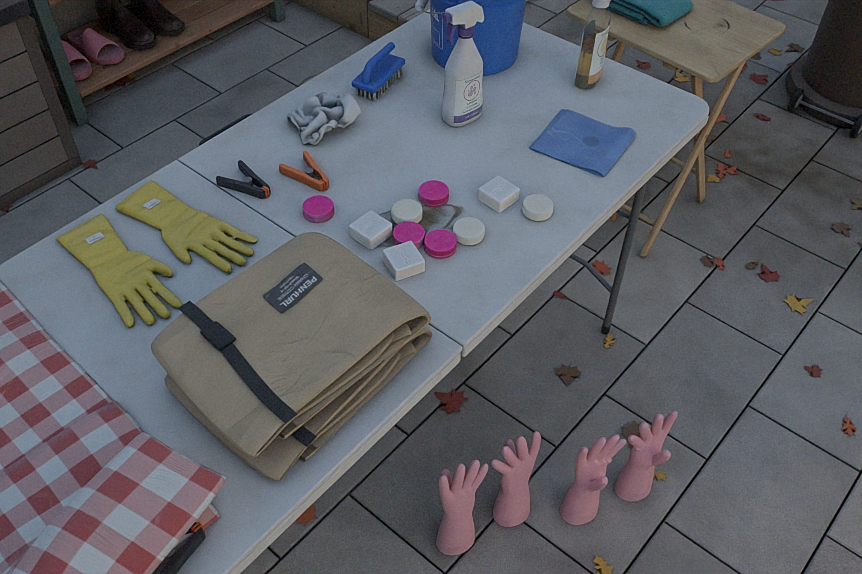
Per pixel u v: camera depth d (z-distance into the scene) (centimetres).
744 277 255.5
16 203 274.8
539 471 209.6
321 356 125.7
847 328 242.3
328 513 202.6
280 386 121.8
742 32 224.5
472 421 219.4
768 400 224.8
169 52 317.4
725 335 240.0
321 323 129.5
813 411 222.6
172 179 170.1
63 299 147.9
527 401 223.9
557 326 241.6
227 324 129.4
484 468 179.3
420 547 195.7
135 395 134.2
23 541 115.3
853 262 260.7
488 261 155.3
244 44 341.2
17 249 260.4
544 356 234.2
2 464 125.0
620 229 269.8
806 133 304.7
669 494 205.7
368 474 209.7
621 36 222.9
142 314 144.0
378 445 214.2
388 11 325.4
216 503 121.6
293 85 321.8
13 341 139.5
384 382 134.0
